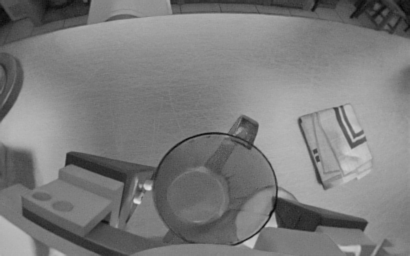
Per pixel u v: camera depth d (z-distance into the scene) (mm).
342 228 70
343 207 316
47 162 304
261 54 412
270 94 381
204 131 346
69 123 331
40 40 389
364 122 381
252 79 388
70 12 1506
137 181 91
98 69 371
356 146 339
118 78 367
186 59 392
